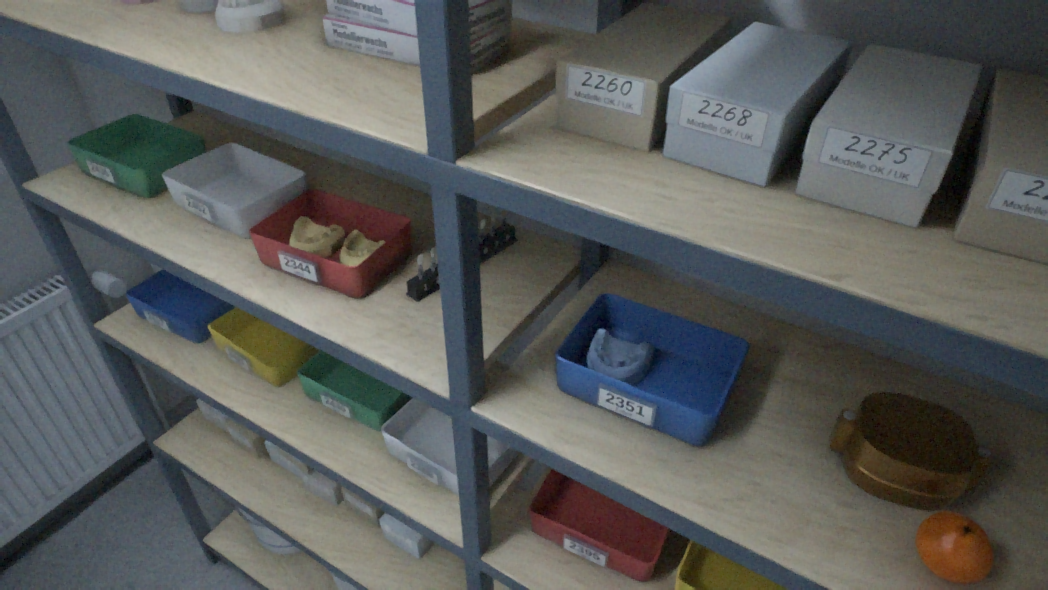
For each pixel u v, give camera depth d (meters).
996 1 0.623
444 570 1.310
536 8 0.871
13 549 1.873
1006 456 0.722
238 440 1.513
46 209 1.128
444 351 0.838
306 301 0.909
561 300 1.128
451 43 0.523
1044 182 0.442
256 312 0.922
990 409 0.772
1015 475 0.704
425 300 0.911
